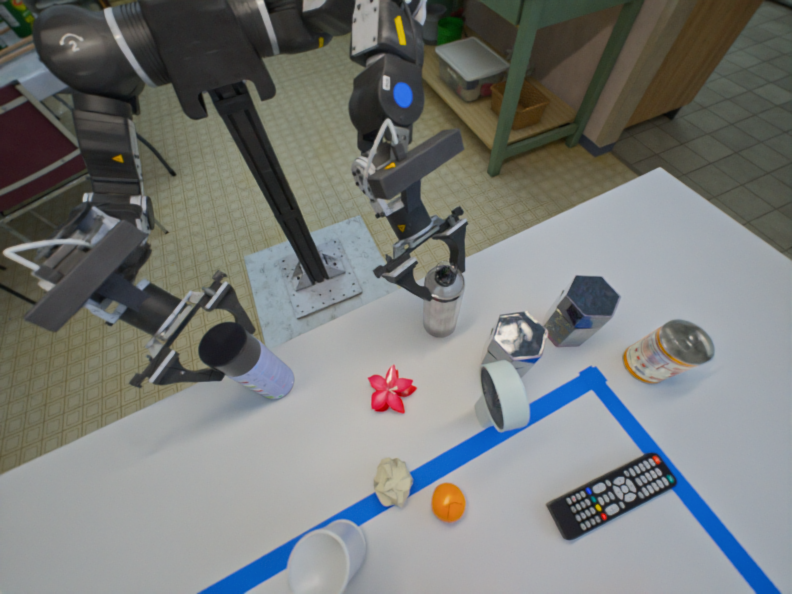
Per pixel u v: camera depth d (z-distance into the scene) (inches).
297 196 78.10
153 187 82.35
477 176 78.28
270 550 19.02
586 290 20.53
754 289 25.57
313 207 76.05
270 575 18.45
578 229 29.35
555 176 76.93
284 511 19.93
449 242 20.35
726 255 27.22
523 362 19.17
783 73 92.27
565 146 81.91
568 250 28.29
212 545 19.28
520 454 20.79
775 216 67.92
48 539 19.85
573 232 29.21
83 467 21.74
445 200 74.97
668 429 21.05
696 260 27.13
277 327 40.56
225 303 18.37
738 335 23.84
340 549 14.30
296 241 36.08
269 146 26.19
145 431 22.67
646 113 77.80
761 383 22.13
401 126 16.04
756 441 20.46
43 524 20.25
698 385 22.28
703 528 18.48
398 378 23.30
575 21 71.06
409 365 24.01
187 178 83.37
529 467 20.41
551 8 51.74
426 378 23.47
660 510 18.99
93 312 15.06
